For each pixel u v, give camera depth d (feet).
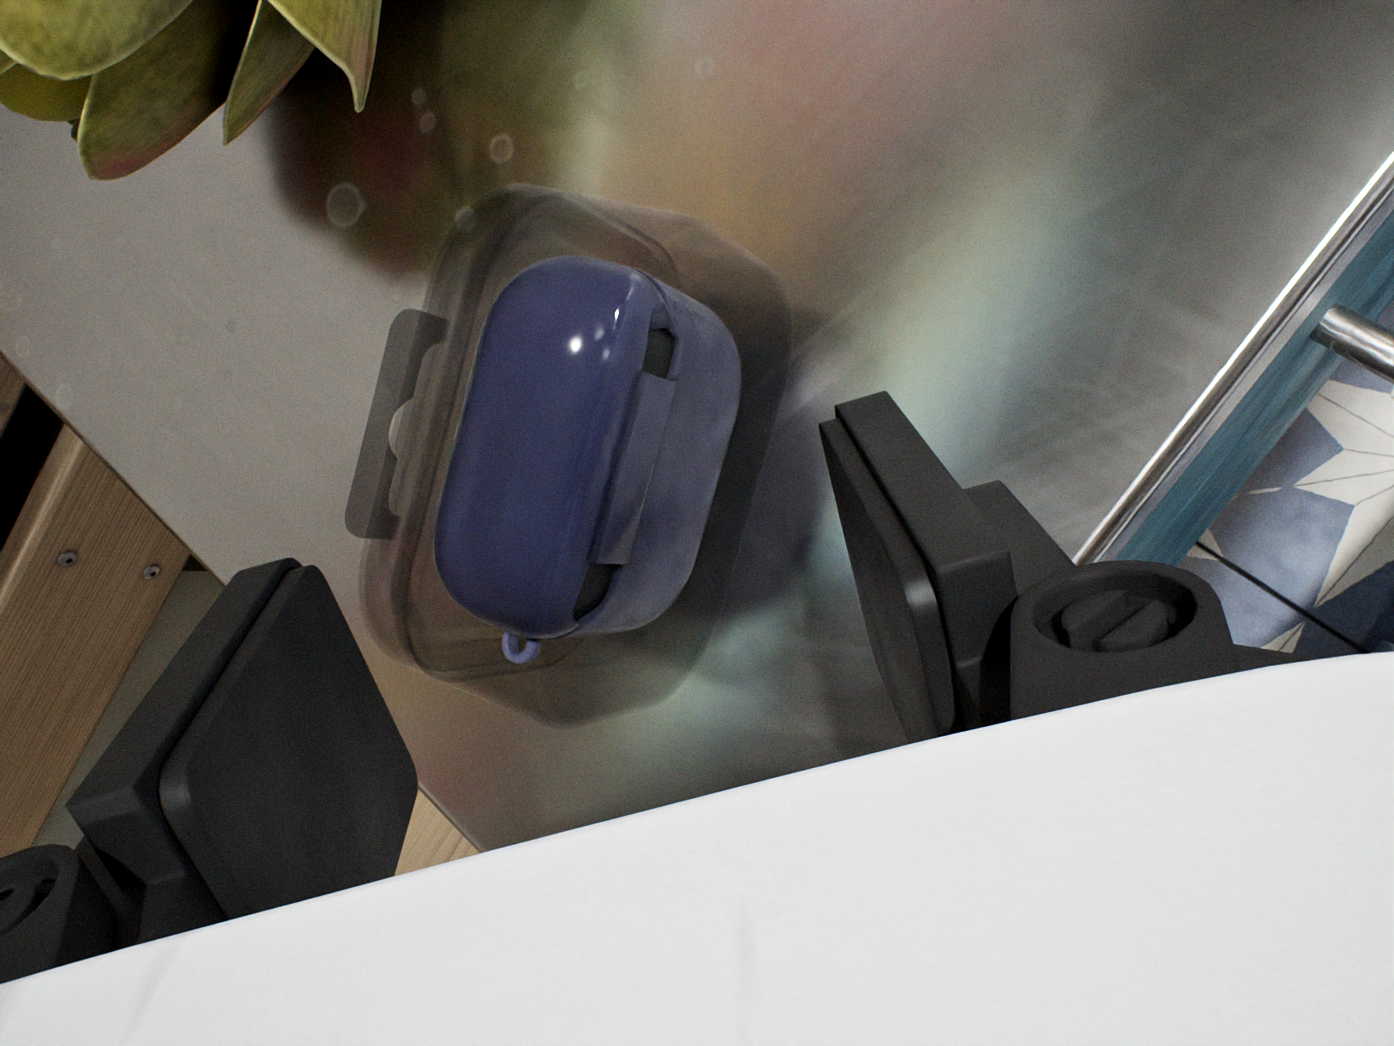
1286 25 0.481
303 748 0.318
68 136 0.822
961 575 0.237
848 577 0.559
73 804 0.247
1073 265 0.516
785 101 0.579
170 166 0.776
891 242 0.553
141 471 0.782
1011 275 0.528
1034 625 0.222
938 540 0.247
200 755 0.264
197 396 0.760
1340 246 0.473
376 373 0.693
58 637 1.744
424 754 0.671
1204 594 0.216
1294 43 0.480
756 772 0.578
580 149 0.632
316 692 0.336
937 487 0.272
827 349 0.566
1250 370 0.492
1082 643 0.220
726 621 0.587
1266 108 0.483
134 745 0.265
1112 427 0.507
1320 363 1.491
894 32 0.555
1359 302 1.203
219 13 0.575
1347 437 2.908
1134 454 0.503
